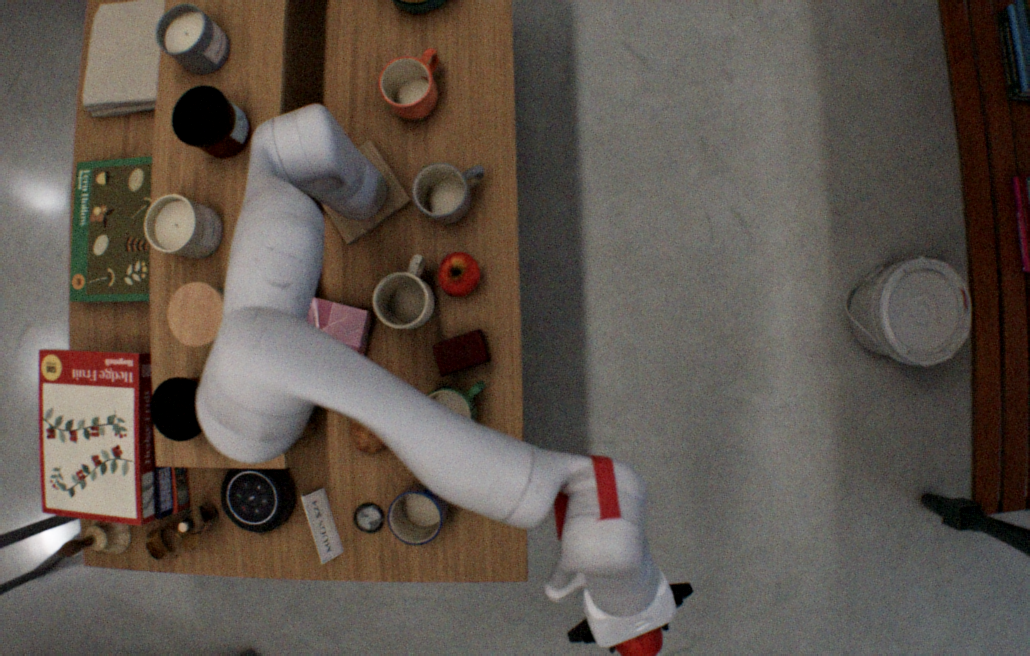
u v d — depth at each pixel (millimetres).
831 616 1896
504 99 1188
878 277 1728
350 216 1142
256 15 1006
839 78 1912
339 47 1195
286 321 561
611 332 1918
